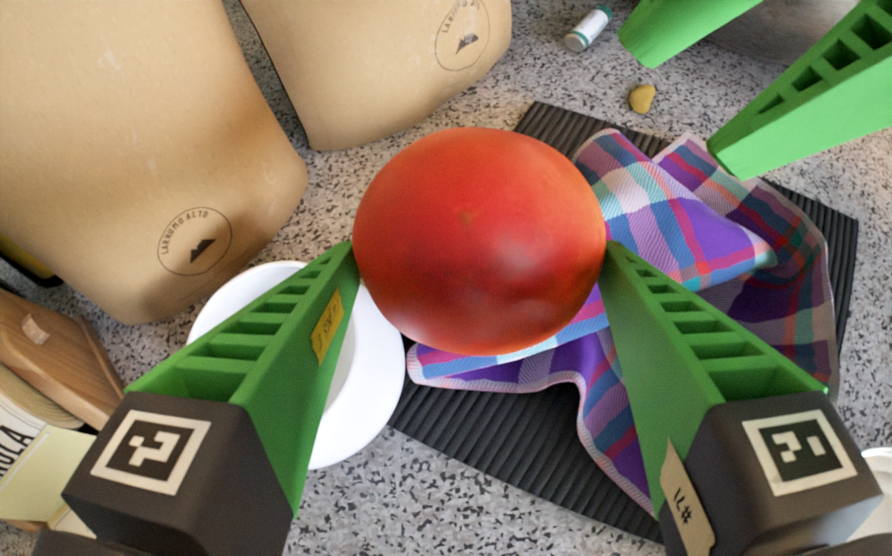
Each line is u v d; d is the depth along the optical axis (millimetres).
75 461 167
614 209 178
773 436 53
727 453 53
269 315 89
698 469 60
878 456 123
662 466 74
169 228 192
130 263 190
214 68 176
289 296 97
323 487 186
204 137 182
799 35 215
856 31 59
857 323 185
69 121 138
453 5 226
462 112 279
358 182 262
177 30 153
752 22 225
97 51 132
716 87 270
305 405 87
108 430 56
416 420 193
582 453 178
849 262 198
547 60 295
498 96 283
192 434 57
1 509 137
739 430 55
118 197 166
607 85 278
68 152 143
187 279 218
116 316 225
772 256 186
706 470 57
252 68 335
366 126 264
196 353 77
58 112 133
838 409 168
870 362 175
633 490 166
